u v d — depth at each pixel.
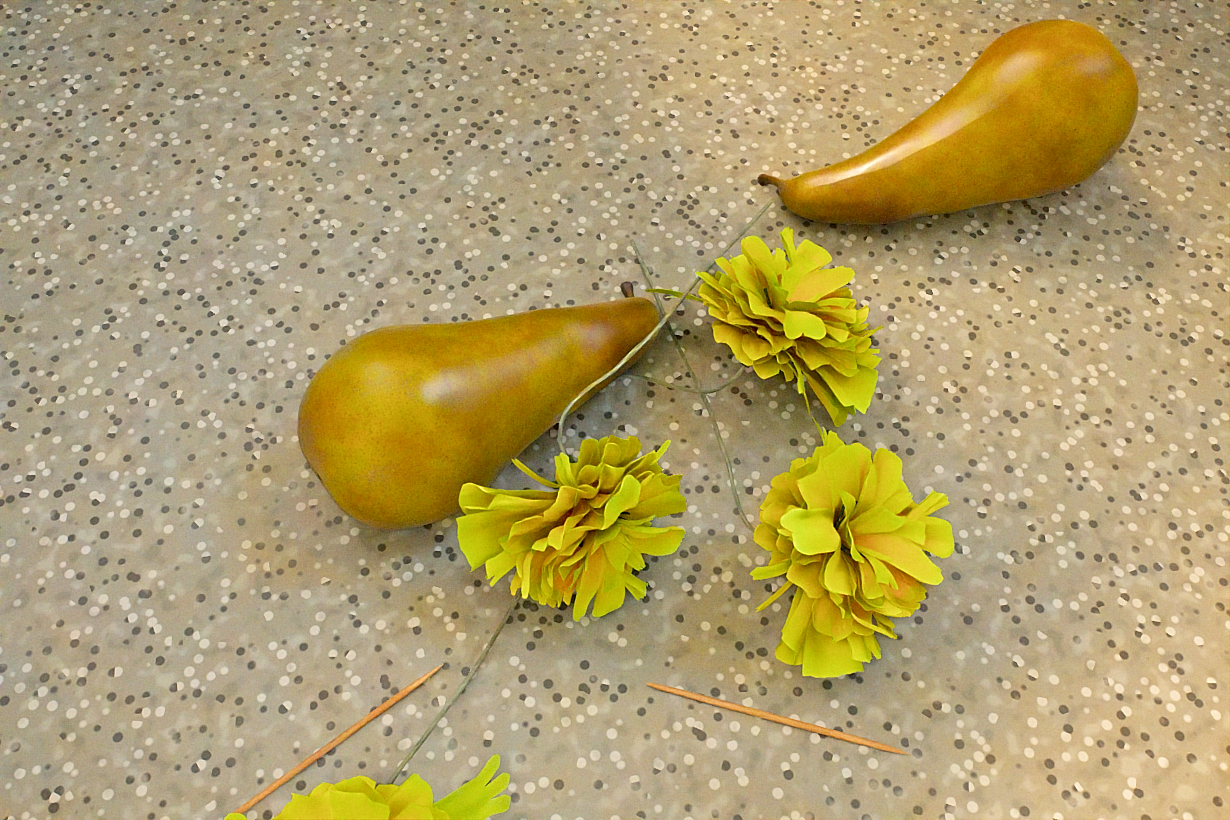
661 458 0.397
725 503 0.388
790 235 0.402
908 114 0.482
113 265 0.435
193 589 0.370
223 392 0.407
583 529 0.328
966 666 0.361
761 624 0.367
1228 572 0.379
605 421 0.404
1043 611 0.371
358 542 0.379
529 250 0.442
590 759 0.344
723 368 0.416
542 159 0.466
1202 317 0.431
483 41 0.500
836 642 0.349
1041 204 0.458
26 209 0.448
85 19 0.503
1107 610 0.371
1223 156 0.473
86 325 0.421
